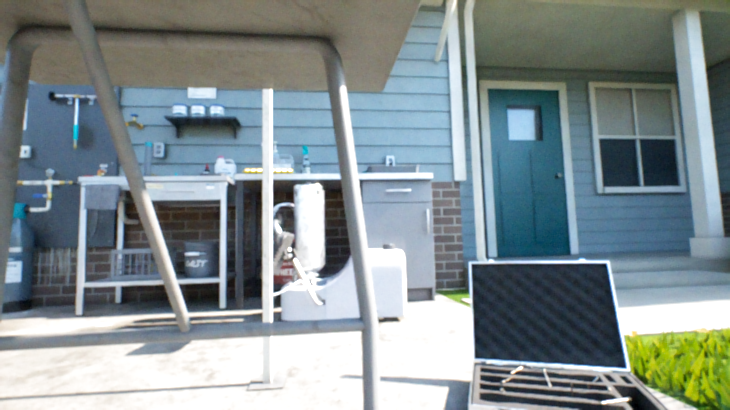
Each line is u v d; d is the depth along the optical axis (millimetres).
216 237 2931
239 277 2378
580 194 4748
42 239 2764
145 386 1137
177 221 2908
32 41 487
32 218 2770
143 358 1419
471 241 4520
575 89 4880
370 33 522
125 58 574
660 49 4425
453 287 3117
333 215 3056
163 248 423
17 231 2570
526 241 4563
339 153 535
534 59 4596
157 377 1211
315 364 1299
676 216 4879
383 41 544
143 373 1253
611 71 4968
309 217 2000
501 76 4773
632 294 2559
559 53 4460
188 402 1014
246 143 3028
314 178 2463
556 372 1003
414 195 2574
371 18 487
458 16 3661
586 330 1072
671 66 4887
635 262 3240
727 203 4736
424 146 3214
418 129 3222
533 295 1155
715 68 4866
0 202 480
